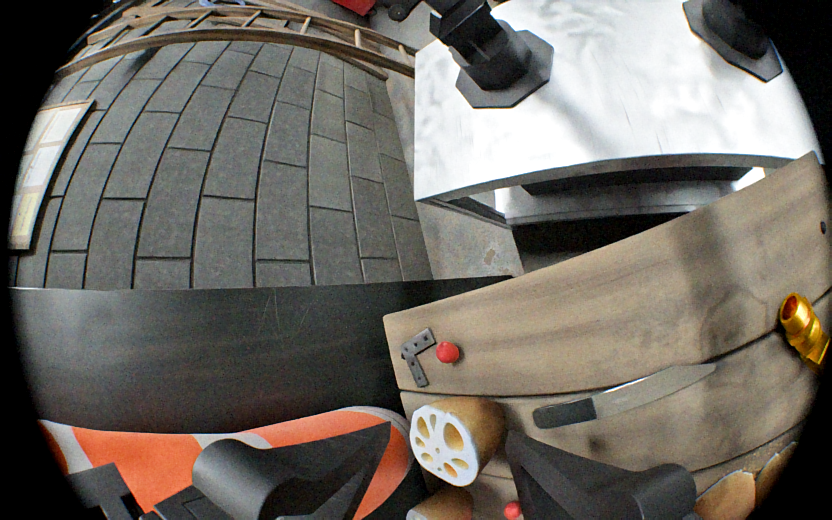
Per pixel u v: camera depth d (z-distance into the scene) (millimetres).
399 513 248
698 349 79
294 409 230
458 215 1051
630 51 153
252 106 667
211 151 528
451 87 406
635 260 122
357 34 761
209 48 477
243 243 575
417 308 276
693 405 71
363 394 305
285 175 736
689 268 90
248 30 402
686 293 91
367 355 333
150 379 113
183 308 171
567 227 716
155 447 51
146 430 82
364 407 238
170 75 347
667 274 103
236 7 367
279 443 120
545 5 223
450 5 175
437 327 254
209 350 182
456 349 221
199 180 488
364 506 148
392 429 199
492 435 147
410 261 1076
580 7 178
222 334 200
